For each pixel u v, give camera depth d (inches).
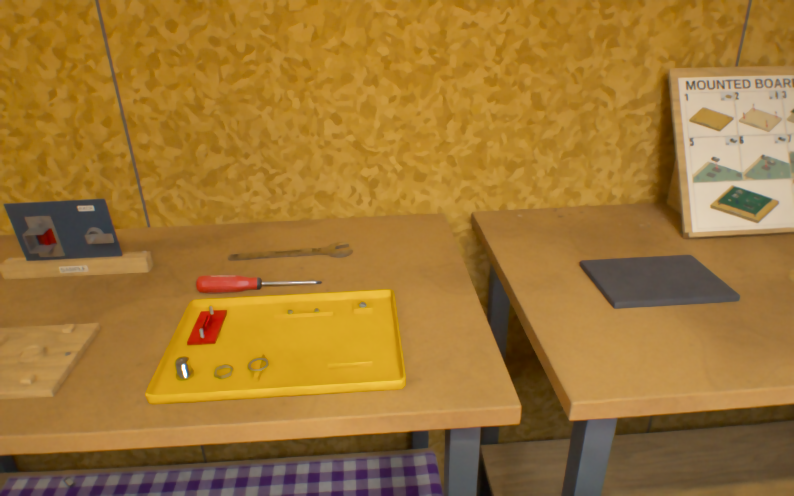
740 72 41.45
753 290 33.89
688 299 32.47
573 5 40.04
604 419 27.71
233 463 53.15
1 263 37.48
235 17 39.02
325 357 28.90
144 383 27.58
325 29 39.74
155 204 44.80
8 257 40.96
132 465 57.30
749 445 53.16
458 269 37.38
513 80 42.16
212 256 40.18
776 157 41.05
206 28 39.22
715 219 40.52
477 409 25.37
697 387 26.19
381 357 28.77
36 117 41.20
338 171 44.51
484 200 46.42
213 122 42.18
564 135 44.34
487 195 46.24
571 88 42.70
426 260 38.69
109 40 39.16
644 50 41.76
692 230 40.41
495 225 43.75
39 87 40.27
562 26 40.64
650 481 49.88
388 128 43.20
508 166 45.21
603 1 40.04
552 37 40.94
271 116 42.24
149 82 40.60
